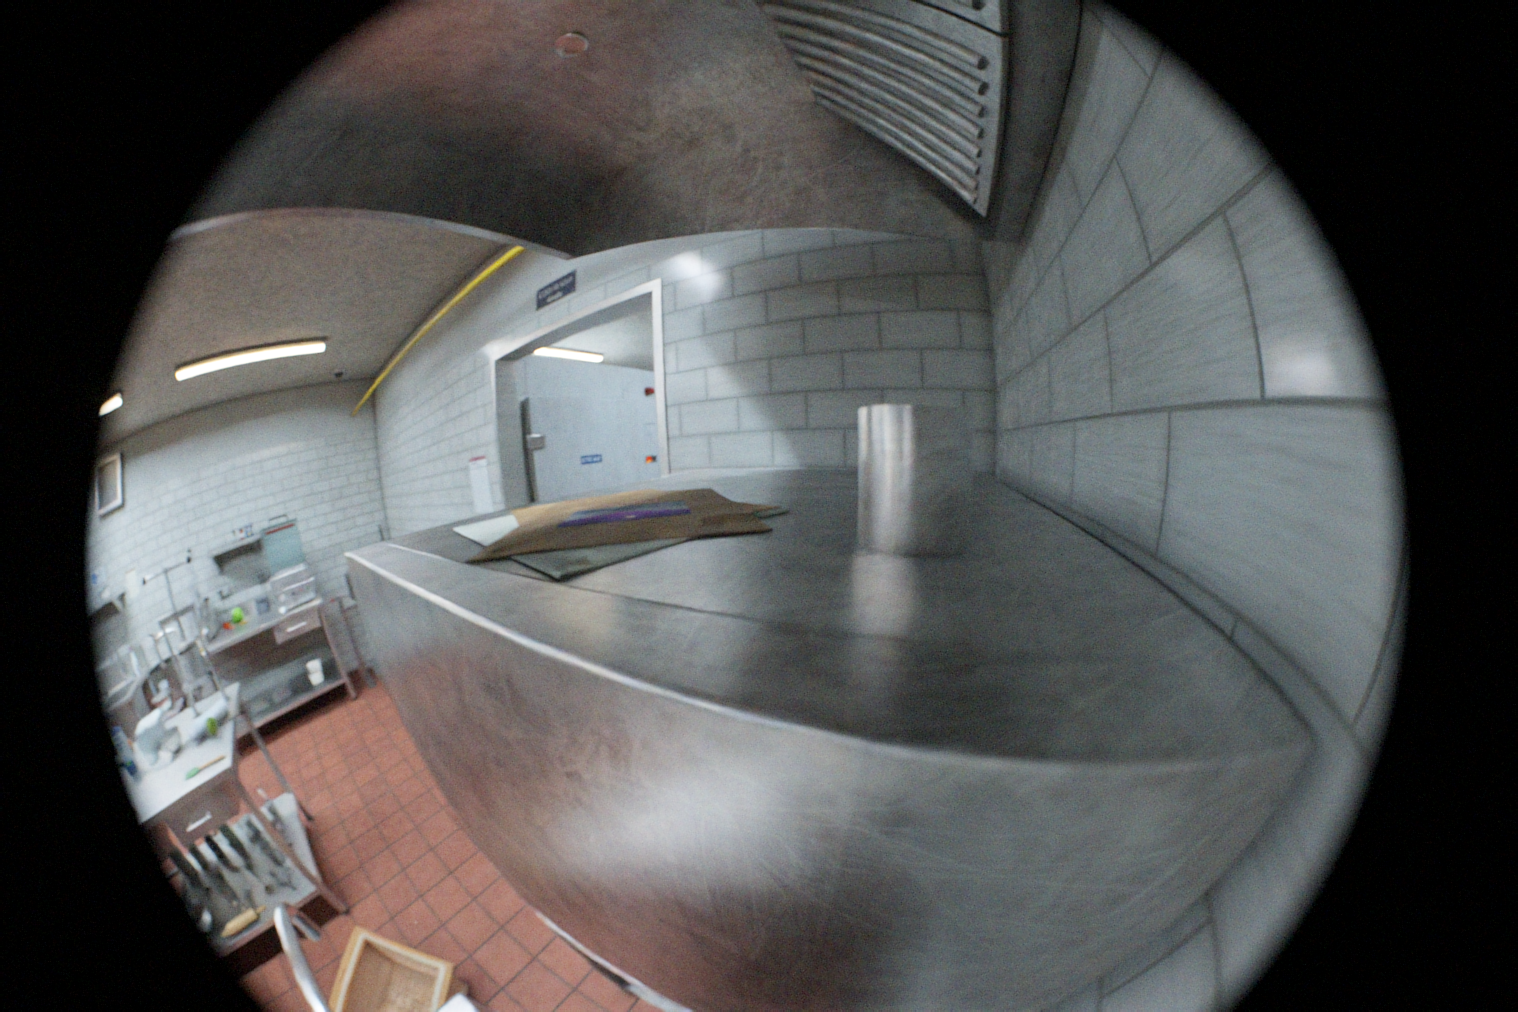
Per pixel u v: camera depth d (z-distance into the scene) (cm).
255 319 62.3
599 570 20.1
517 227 55.9
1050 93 9.3
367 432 246.0
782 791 9.1
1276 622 5.7
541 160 49.0
